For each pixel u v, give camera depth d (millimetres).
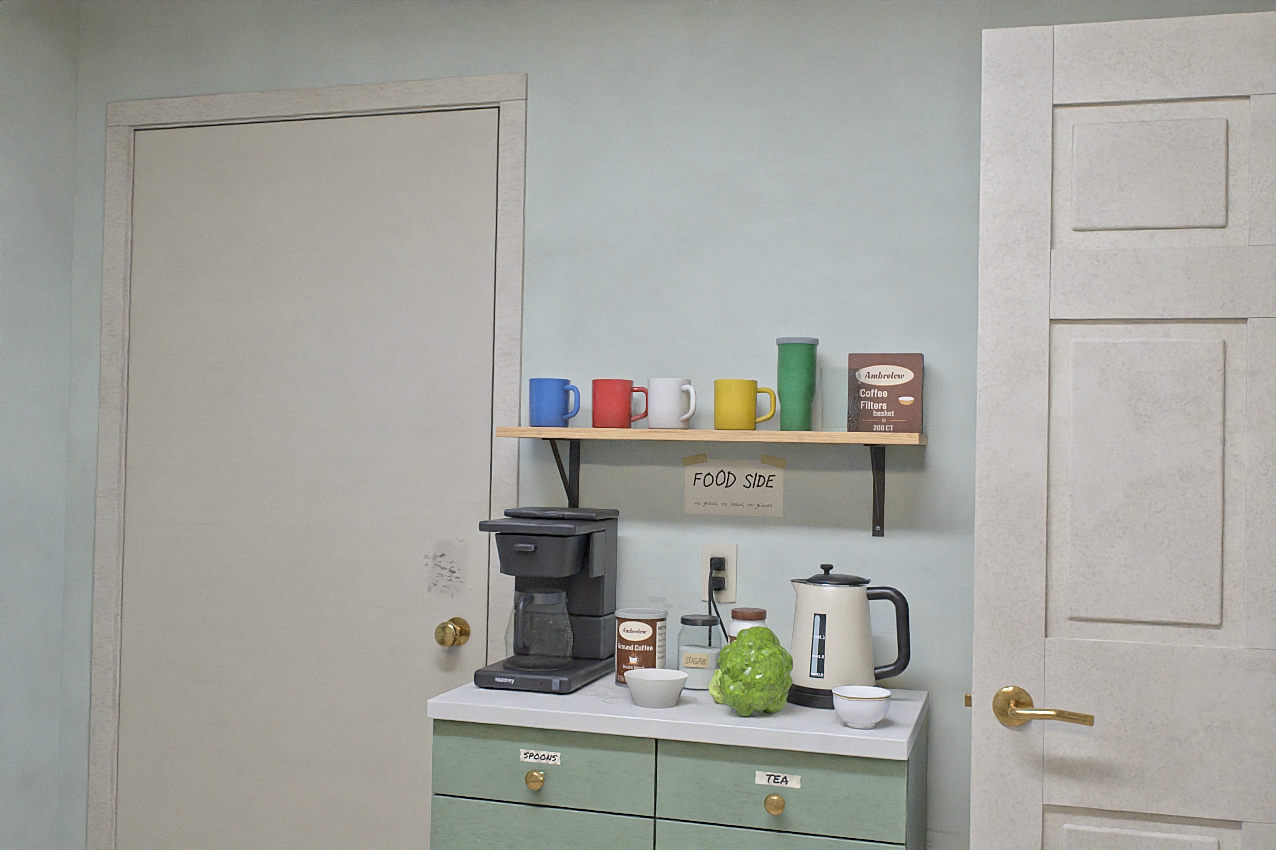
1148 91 1972
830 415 2466
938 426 2406
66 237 2971
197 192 2896
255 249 2849
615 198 2604
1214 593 1935
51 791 2950
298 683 2792
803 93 2496
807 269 2485
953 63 2413
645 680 2156
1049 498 2006
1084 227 1996
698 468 2539
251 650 2828
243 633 2835
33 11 2863
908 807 2011
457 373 2698
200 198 2893
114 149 2947
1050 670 1990
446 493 2699
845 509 2453
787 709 2186
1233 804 1919
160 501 2906
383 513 2741
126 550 2930
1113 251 1980
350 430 2769
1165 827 1952
